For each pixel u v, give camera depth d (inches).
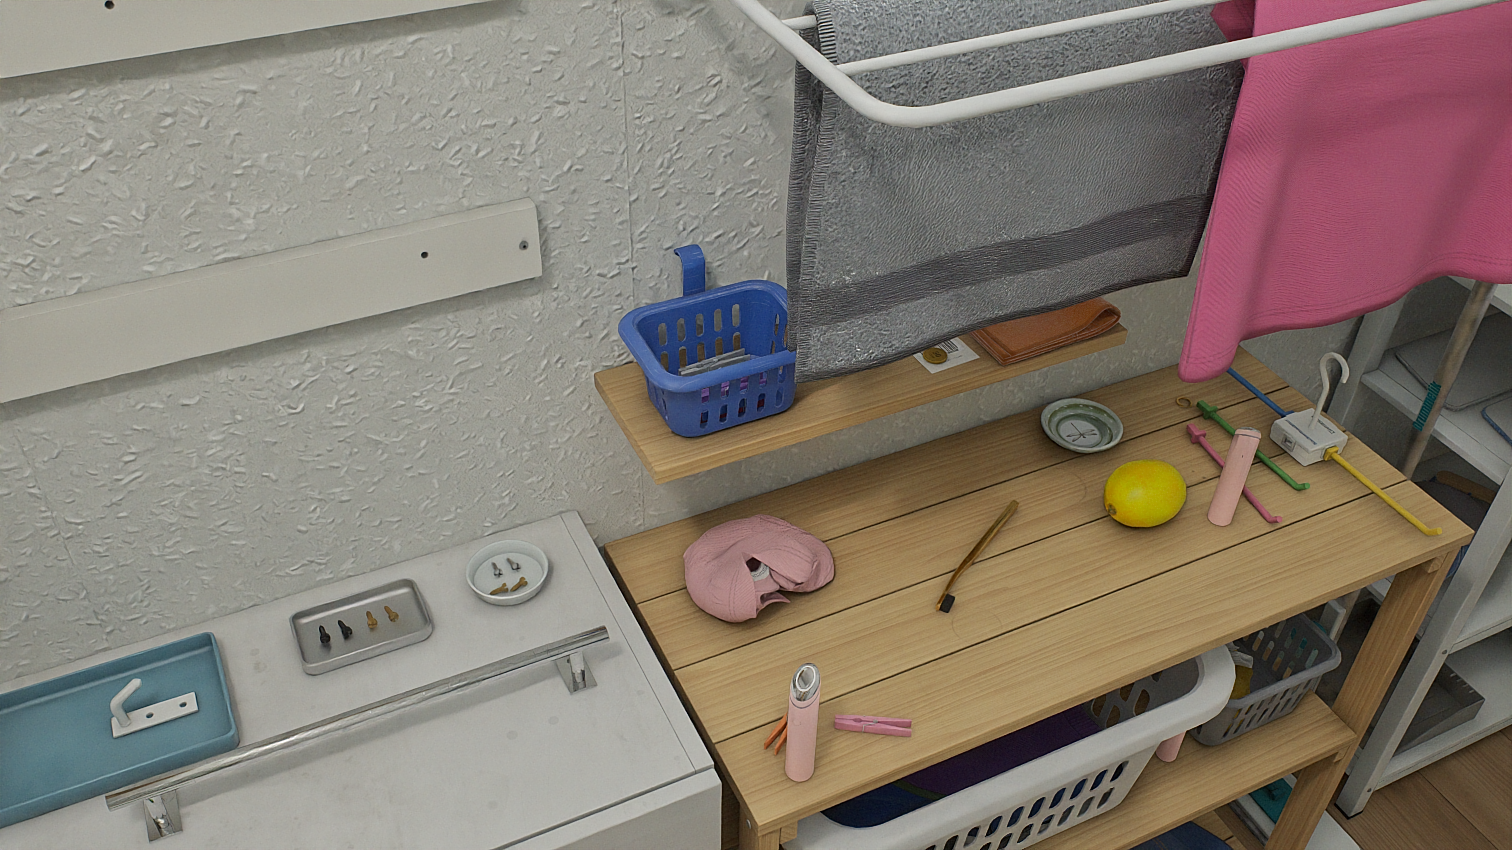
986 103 30.01
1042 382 63.21
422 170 42.45
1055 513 58.22
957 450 61.34
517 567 51.42
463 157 42.81
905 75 34.64
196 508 46.33
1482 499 80.64
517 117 42.81
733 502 58.58
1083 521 57.87
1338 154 40.40
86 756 44.54
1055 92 30.69
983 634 52.76
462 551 52.42
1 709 45.81
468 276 44.71
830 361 39.80
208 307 41.22
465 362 47.68
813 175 35.49
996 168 38.14
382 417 47.51
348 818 43.06
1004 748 59.85
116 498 44.68
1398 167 41.78
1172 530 57.55
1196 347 41.78
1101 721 65.52
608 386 49.90
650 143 45.61
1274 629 68.15
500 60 41.39
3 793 43.38
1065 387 64.24
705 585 52.22
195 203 39.82
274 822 42.89
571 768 44.71
